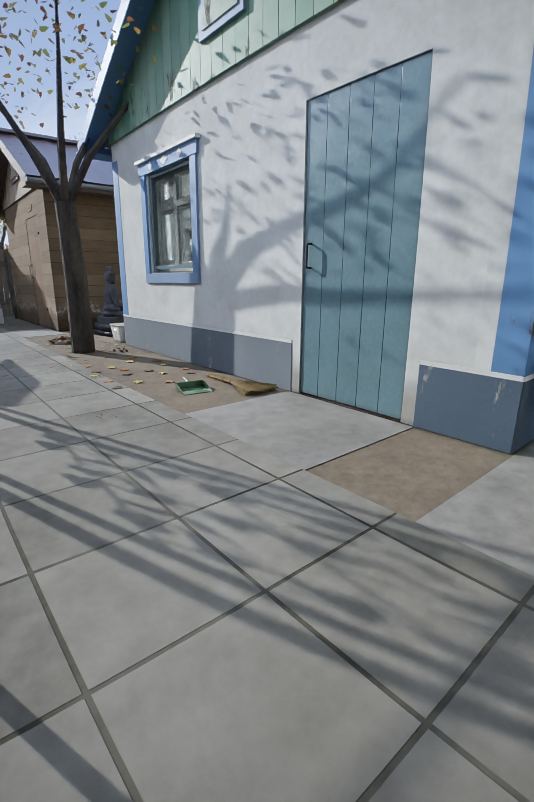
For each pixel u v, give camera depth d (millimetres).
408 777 717
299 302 3081
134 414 2725
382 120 2337
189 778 716
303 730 801
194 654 971
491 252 2023
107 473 1891
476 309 2129
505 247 1971
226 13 3026
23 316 9208
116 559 1306
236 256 3548
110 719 816
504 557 1317
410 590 1178
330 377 2997
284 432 2417
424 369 2408
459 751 757
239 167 3317
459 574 1242
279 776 721
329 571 1259
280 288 3208
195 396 3168
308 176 2819
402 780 712
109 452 2122
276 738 786
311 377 3142
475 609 1105
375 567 1276
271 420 2622
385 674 920
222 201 3560
